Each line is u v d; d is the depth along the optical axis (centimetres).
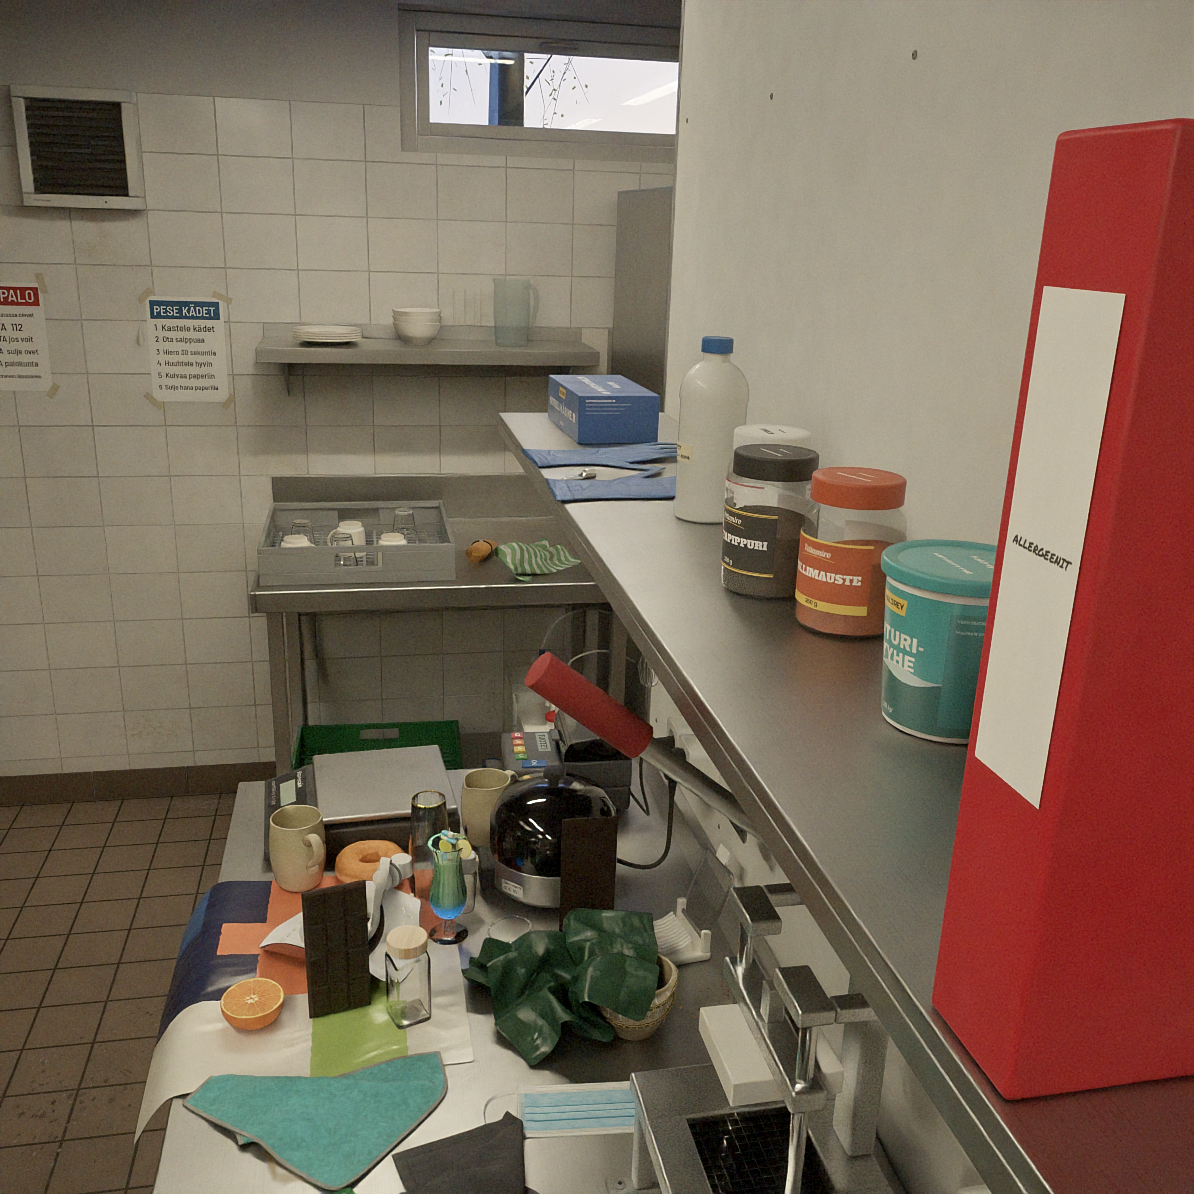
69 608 350.4
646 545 108.0
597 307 352.8
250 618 362.3
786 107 129.3
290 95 318.3
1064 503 35.1
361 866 162.0
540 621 381.6
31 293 321.2
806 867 56.1
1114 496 33.1
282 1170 115.0
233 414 341.9
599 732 84.1
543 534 352.1
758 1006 98.2
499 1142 117.4
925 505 100.0
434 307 343.5
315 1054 130.6
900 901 51.8
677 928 152.5
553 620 382.4
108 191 311.3
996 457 88.5
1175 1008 40.1
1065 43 78.2
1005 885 39.3
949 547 71.3
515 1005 135.0
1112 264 32.6
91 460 338.2
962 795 41.8
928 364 98.7
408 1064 129.3
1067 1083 40.1
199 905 161.6
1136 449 32.8
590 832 150.4
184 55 310.3
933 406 98.1
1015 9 84.0
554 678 81.7
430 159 330.4
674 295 178.1
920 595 65.7
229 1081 124.7
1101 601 34.1
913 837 57.3
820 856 55.3
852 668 79.2
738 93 145.3
